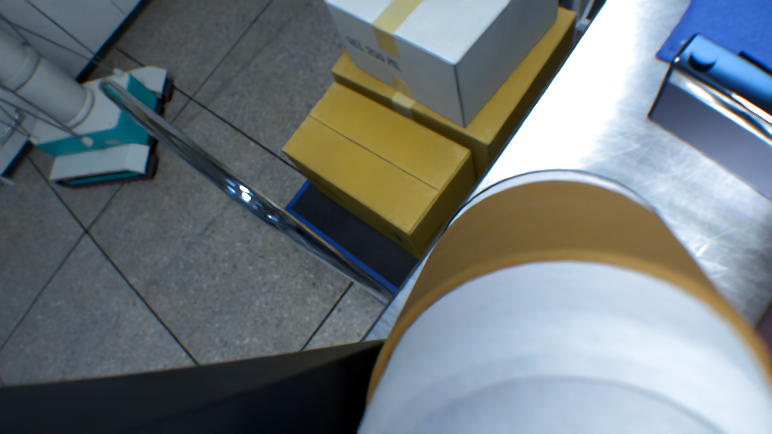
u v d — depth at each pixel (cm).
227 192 47.3
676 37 31.1
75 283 167.3
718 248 26.0
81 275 167.6
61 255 175.3
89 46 195.4
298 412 5.2
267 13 180.9
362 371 6.5
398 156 90.7
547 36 86.8
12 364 165.4
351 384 6.2
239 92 170.8
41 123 170.4
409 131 91.8
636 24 32.9
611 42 33.2
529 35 82.0
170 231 159.2
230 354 134.5
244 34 181.3
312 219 121.1
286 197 146.8
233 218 151.4
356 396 6.3
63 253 175.3
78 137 150.9
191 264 151.0
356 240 114.5
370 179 91.1
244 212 150.7
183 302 146.9
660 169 28.9
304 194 124.8
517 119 89.9
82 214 178.9
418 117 93.7
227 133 165.7
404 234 87.7
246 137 161.8
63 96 151.0
